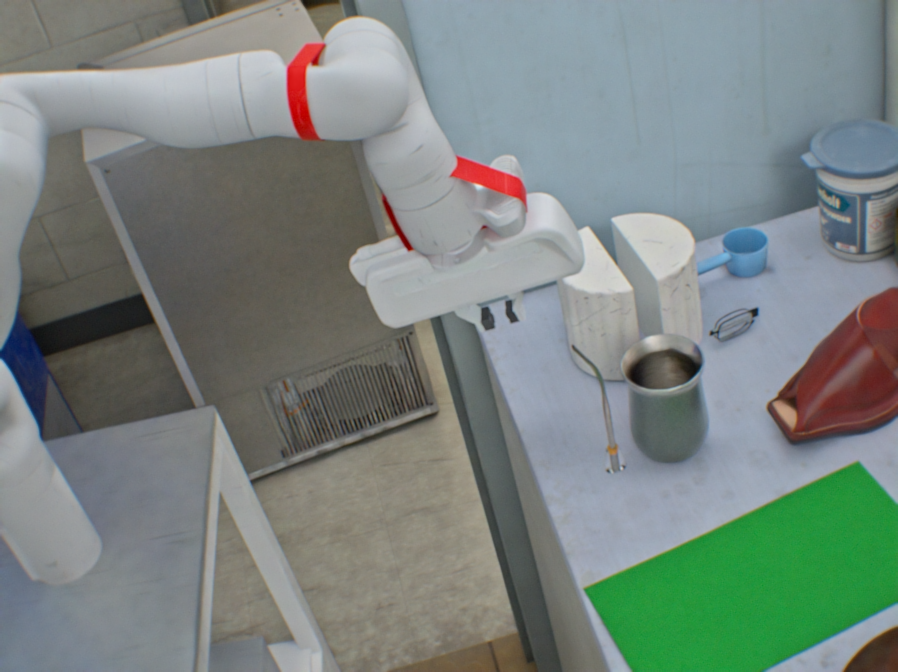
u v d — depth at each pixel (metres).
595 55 1.284
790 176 1.441
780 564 1.024
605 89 1.313
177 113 0.899
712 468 1.131
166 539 1.421
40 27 2.551
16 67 2.593
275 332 2.338
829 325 1.249
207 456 1.522
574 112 1.323
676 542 1.071
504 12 1.231
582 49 1.277
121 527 1.452
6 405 1.265
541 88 1.296
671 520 1.093
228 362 2.344
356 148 2.158
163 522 1.445
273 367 2.385
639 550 1.074
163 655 1.282
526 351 1.318
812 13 1.307
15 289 1.053
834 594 0.986
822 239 1.353
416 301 1.089
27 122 0.912
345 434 2.561
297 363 2.398
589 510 1.123
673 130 1.365
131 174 2.048
